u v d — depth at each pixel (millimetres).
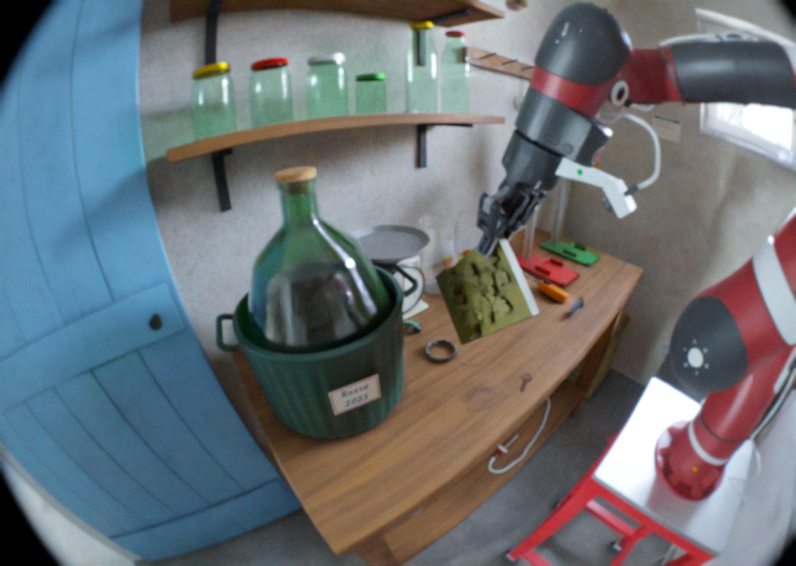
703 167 941
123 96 296
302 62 553
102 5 153
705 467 302
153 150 427
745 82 149
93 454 389
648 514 322
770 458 352
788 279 120
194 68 411
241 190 593
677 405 506
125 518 459
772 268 141
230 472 725
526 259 1045
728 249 942
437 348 693
